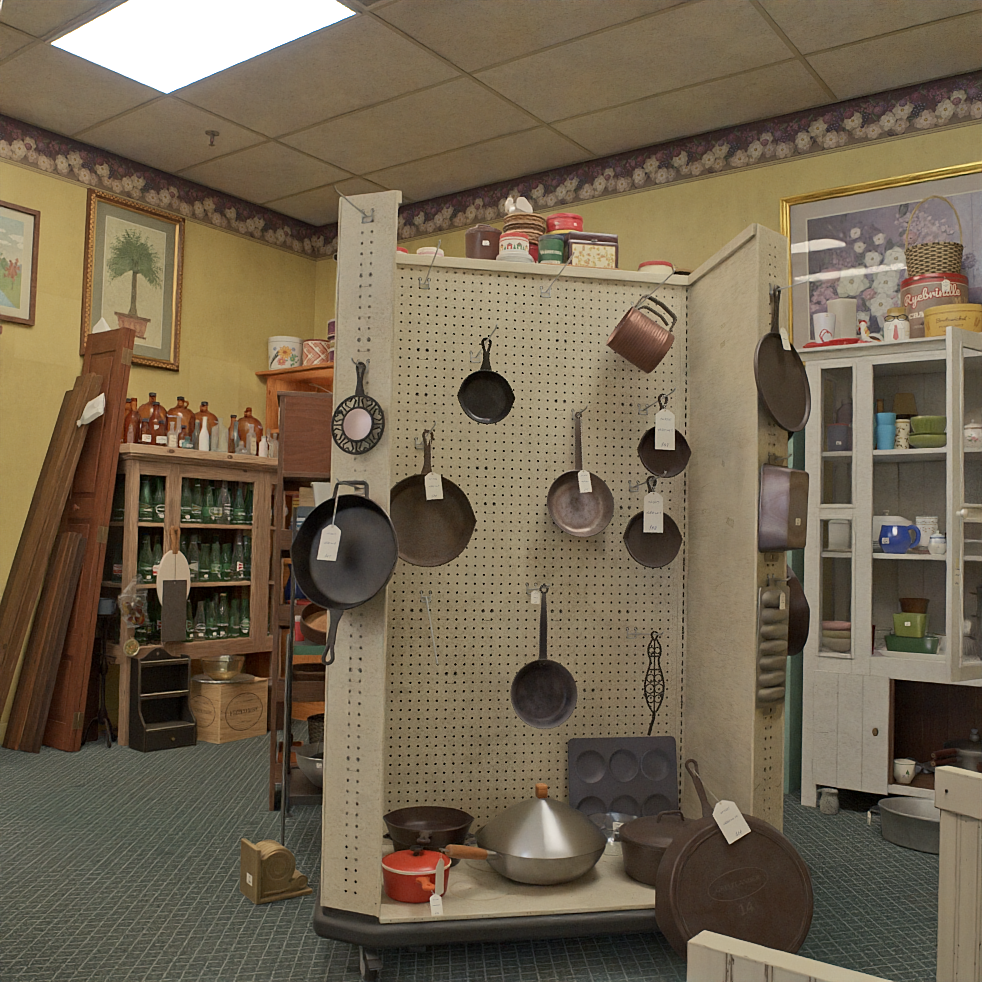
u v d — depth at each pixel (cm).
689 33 373.0
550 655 287.9
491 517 280.8
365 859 221.4
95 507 457.5
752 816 236.7
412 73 411.3
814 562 382.1
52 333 474.9
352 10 358.9
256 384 578.3
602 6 355.4
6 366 456.2
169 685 470.9
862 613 370.3
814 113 432.1
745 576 246.1
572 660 284.0
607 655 286.1
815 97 423.8
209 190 551.0
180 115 456.2
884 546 371.9
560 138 476.2
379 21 368.1
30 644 457.0
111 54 394.4
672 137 471.5
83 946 235.0
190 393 540.5
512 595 281.2
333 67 407.0
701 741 275.2
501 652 279.9
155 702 465.4
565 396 286.4
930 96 402.9
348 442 225.6
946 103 399.0
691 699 284.9
